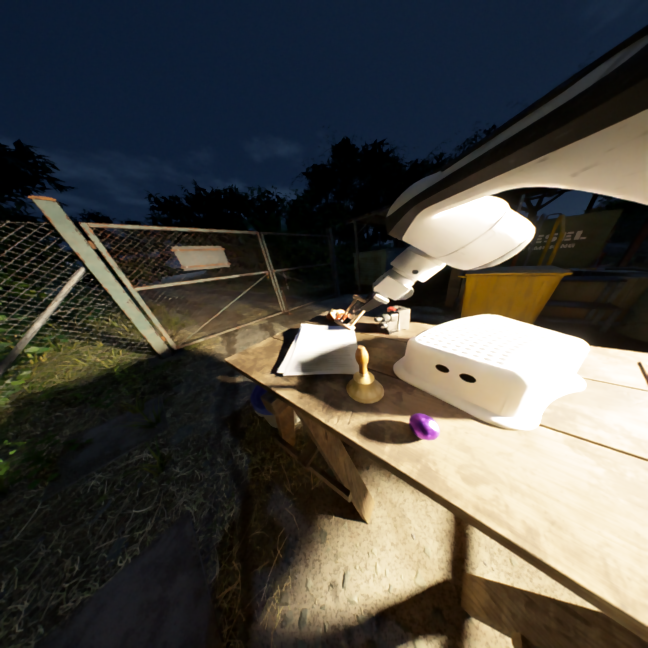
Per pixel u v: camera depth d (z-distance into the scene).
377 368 0.440
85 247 1.369
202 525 0.621
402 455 0.247
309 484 0.706
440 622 0.422
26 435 1.074
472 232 0.195
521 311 1.377
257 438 0.915
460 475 0.220
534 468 0.219
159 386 1.421
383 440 0.270
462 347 0.327
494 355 0.295
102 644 0.432
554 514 0.182
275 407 0.405
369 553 0.529
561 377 0.327
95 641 0.436
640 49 0.059
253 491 0.701
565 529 0.172
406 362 0.396
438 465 0.232
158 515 0.659
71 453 0.926
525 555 0.165
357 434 0.282
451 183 0.131
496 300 1.441
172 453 0.881
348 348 0.532
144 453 0.895
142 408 1.182
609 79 0.063
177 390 1.351
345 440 0.288
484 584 0.417
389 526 0.578
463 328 0.401
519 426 0.264
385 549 0.534
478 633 0.406
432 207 0.166
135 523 0.643
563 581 0.152
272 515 0.629
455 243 0.209
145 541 0.597
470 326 0.407
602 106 0.064
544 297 1.259
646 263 3.785
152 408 1.185
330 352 0.519
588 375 0.355
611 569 0.149
